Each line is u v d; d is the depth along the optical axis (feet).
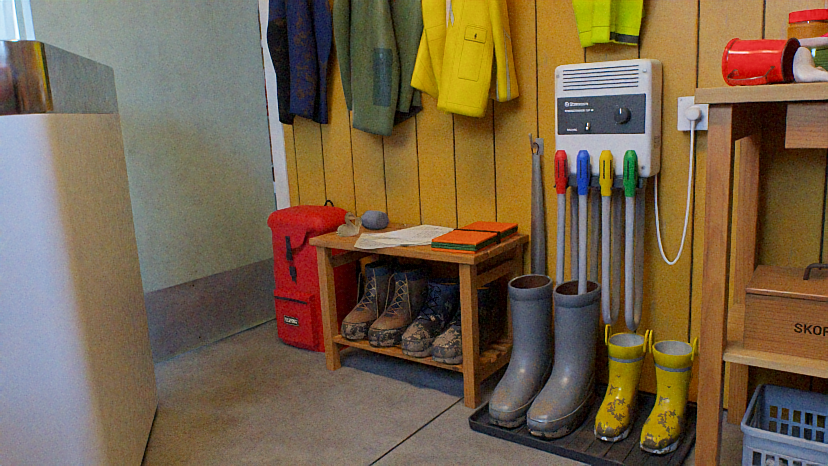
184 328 7.664
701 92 3.976
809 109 3.724
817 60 4.105
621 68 5.310
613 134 5.452
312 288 7.467
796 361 4.091
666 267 5.772
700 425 4.446
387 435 5.605
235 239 8.184
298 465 5.199
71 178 3.968
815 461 4.233
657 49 5.472
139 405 5.339
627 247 5.421
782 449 4.343
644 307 5.961
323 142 7.972
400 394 6.391
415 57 6.638
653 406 5.807
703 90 3.967
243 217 8.261
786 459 4.699
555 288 5.720
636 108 5.293
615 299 5.851
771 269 4.630
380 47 6.611
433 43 6.222
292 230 7.394
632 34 5.429
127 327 5.193
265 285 8.636
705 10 5.195
